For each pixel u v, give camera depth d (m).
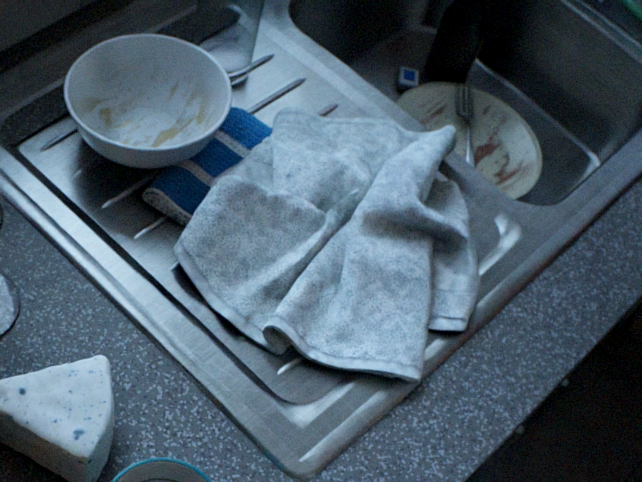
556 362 0.815
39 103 0.901
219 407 0.780
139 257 0.839
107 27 0.944
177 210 0.847
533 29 1.086
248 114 0.895
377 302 0.810
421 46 1.195
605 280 0.854
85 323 0.806
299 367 0.804
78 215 0.847
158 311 0.811
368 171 0.868
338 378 0.802
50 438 0.692
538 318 0.832
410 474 0.767
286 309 0.792
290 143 0.862
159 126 0.888
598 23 1.008
